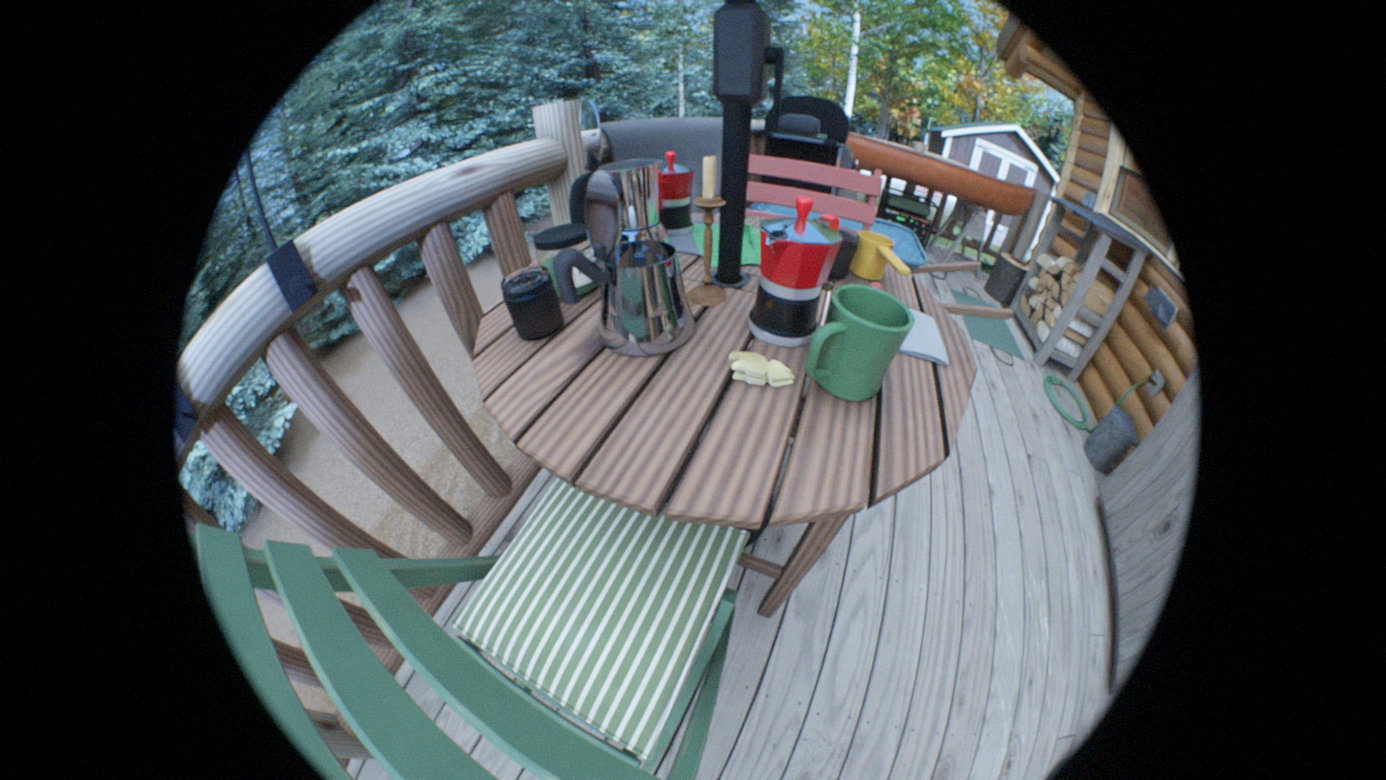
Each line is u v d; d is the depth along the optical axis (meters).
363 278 0.369
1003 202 1.871
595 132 0.362
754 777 0.522
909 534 0.924
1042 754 0.319
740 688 0.677
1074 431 1.162
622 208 0.469
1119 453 0.841
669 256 0.373
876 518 0.972
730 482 0.265
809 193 0.840
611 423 0.312
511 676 0.674
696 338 0.397
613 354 0.379
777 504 0.253
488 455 0.763
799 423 0.313
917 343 0.382
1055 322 1.340
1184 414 0.343
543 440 0.296
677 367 0.361
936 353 0.368
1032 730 0.405
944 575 0.820
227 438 0.195
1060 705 0.413
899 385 0.340
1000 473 1.045
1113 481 0.750
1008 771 0.343
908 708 0.592
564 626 0.381
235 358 0.191
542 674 0.344
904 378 0.348
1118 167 0.665
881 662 0.683
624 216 0.480
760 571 0.629
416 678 0.619
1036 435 1.162
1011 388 1.382
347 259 0.323
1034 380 1.434
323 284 0.302
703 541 0.476
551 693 0.334
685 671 0.362
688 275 0.515
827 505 0.248
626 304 0.338
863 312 0.321
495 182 0.513
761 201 0.900
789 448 1.169
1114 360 1.078
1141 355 0.826
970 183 1.882
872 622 0.760
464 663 0.218
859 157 2.238
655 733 0.308
